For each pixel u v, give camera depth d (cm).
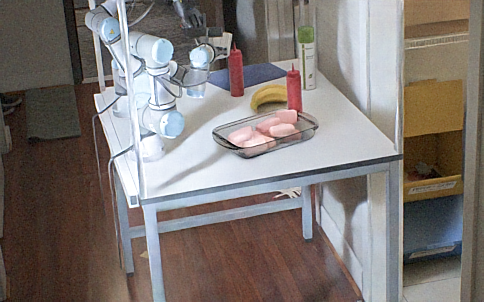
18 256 451.7
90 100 631.7
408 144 431.4
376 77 356.2
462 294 291.6
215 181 311.5
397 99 313.7
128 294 415.5
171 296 411.8
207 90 387.2
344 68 386.5
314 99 370.6
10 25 637.1
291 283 414.9
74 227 474.0
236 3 598.2
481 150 266.7
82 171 532.6
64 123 596.2
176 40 736.3
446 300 395.4
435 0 376.6
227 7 631.7
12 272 438.8
